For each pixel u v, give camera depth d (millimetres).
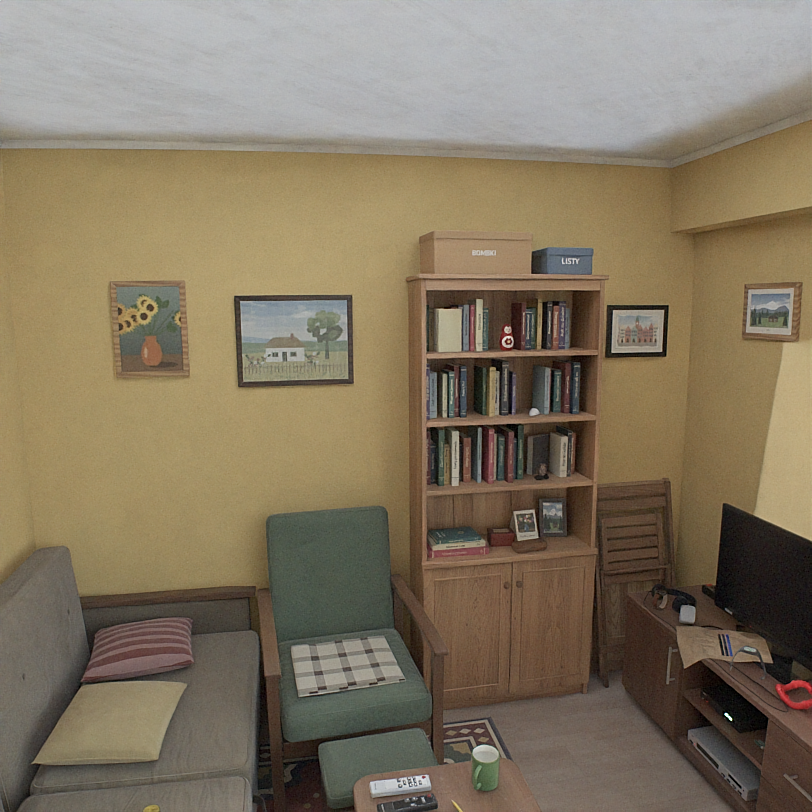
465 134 2526
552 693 2989
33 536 2693
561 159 2875
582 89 1985
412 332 2778
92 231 2571
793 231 2442
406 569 3039
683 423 3195
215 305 2704
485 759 1840
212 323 2713
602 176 2928
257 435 2818
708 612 2701
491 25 1524
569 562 2856
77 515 2727
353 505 2945
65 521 2721
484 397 2814
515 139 2602
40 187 2510
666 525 3163
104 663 2329
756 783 2204
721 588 2587
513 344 2869
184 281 2649
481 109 2199
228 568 2883
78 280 2589
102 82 1860
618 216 2971
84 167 2529
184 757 1964
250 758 2001
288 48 1653
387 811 1679
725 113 2207
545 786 2406
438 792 1774
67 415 2659
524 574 2824
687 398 3172
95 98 2002
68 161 2515
